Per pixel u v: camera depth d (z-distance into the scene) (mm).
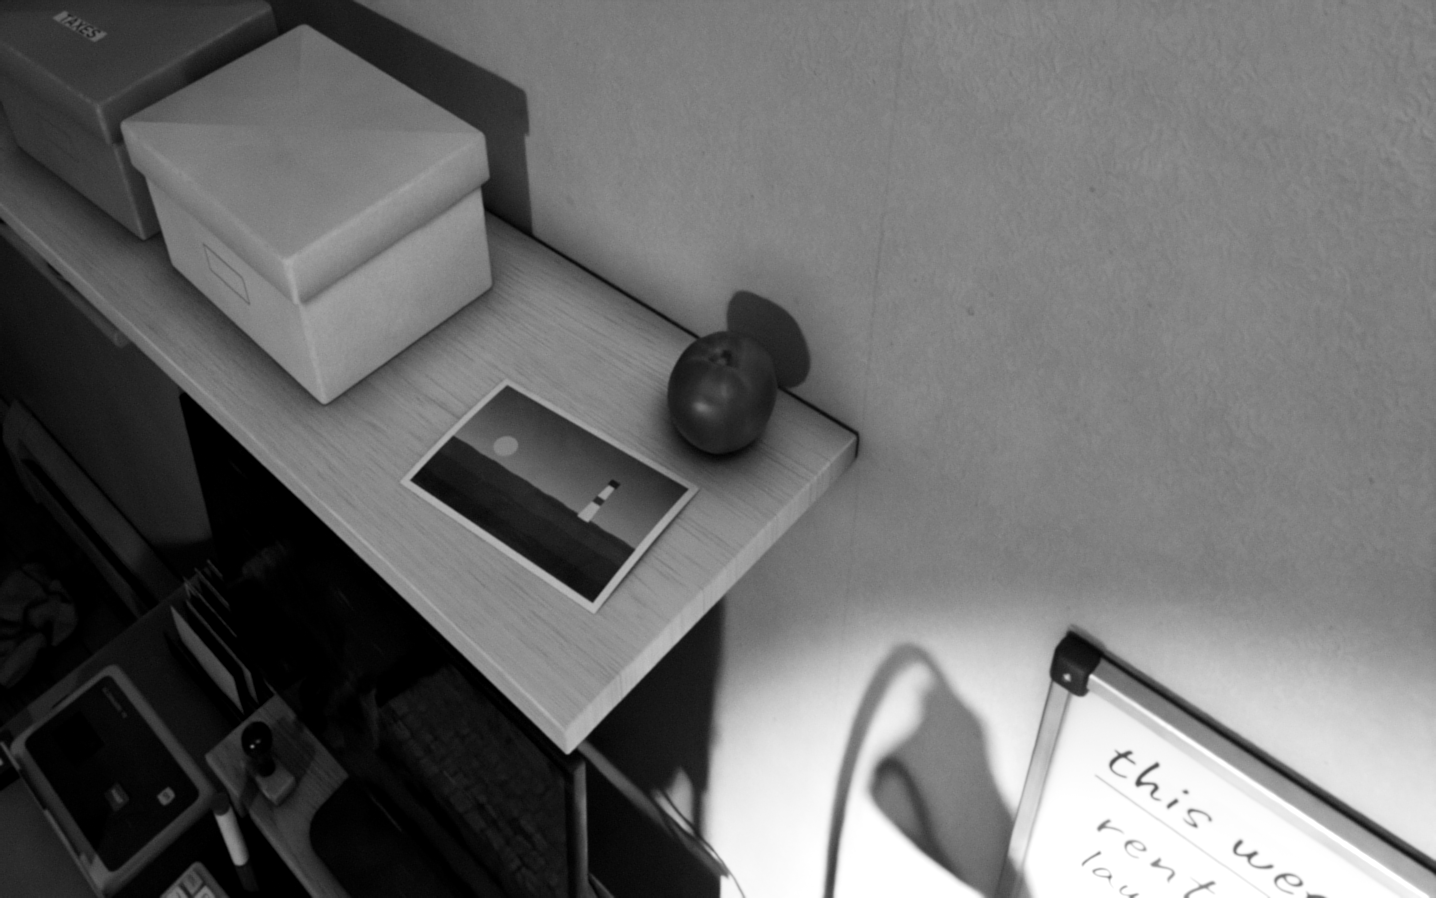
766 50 666
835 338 726
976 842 846
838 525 802
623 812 1282
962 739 807
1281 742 616
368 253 782
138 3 996
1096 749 702
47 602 2608
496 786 906
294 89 877
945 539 733
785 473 732
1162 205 537
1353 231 481
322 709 1148
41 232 996
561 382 807
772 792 1027
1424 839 579
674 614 673
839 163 663
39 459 2713
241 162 821
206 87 893
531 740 830
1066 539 663
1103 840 731
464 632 682
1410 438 500
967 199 612
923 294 660
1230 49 485
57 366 2366
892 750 871
